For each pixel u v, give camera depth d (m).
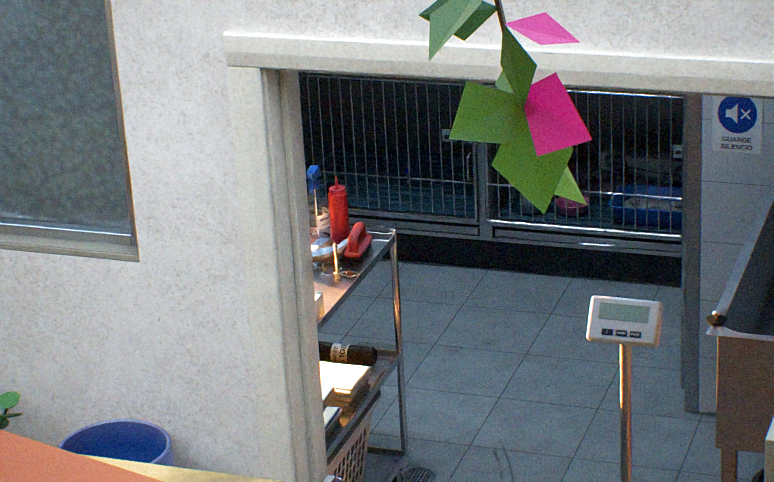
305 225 2.935
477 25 0.806
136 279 2.955
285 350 2.914
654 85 2.539
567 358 6.433
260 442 2.980
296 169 2.848
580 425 5.991
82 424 3.102
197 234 2.885
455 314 6.805
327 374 5.232
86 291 2.995
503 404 6.148
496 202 7.106
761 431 4.643
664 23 2.513
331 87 7.797
